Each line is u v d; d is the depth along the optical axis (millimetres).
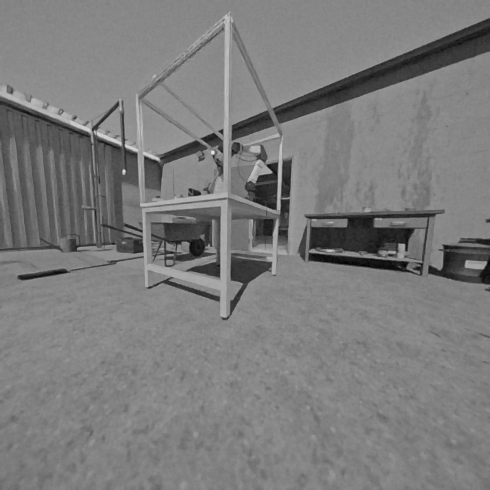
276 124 1445
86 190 3846
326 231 2827
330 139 2697
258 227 12203
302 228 3048
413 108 2150
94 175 3337
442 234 2088
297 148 2995
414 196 2203
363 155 2474
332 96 2639
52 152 3331
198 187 4522
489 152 1847
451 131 1988
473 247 1579
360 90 2438
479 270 1583
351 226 2622
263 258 1787
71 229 3665
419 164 2156
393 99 2249
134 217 4887
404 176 2243
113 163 4337
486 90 1830
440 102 2019
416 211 1787
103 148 4076
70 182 3603
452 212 2029
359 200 2539
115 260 2285
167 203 1060
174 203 1024
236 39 803
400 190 2276
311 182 2904
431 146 2086
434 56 2020
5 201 2888
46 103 3133
